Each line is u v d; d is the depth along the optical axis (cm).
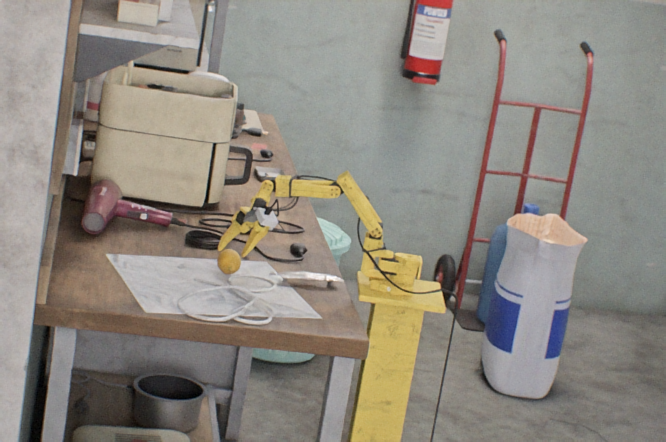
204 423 425.8
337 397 296.6
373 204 631.8
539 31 621.0
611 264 651.3
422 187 632.4
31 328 275.8
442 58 605.4
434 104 623.7
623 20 623.9
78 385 438.1
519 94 626.9
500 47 599.8
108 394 435.1
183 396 428.3
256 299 302.7
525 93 627.1
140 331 287.3
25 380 279.9
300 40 610.3
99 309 286.1
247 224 314.7
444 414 508.0
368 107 620.8
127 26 278.0
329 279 320.8
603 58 627.1
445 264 620.1
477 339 589.9
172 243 335.4
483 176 606.5
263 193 313.1
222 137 361.1
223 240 315.6
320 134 621.3
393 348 317.4
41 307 283.7
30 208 266.4
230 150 372.8
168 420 412.1
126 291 298.7
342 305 311.6
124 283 303.3
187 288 306.2
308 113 618.5
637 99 633.5
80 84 410.6
